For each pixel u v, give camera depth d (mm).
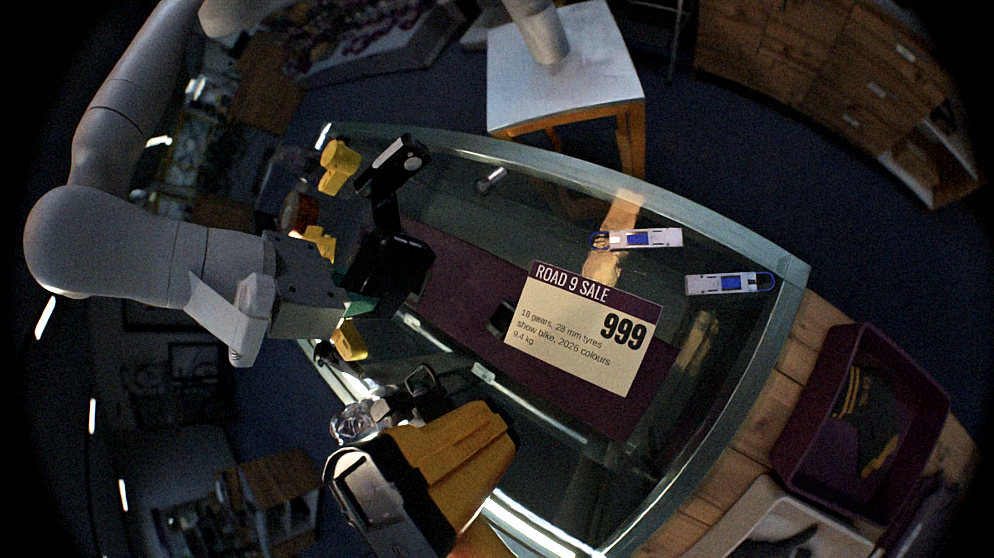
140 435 2242
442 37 1669
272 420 2618
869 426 206
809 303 304
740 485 327
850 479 209
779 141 837
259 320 156
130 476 1519
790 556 225
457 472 194
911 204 432
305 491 1854
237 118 2401
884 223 558
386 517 156
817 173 752
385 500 156
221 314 143
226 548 2069
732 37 627
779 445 292
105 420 1502
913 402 150
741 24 538
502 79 558
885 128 347
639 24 905
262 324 160
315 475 2082
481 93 1547
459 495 177
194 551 1586
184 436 3136
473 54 1614
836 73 387
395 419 228
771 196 878
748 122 905
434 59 1782
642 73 1131
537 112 515
